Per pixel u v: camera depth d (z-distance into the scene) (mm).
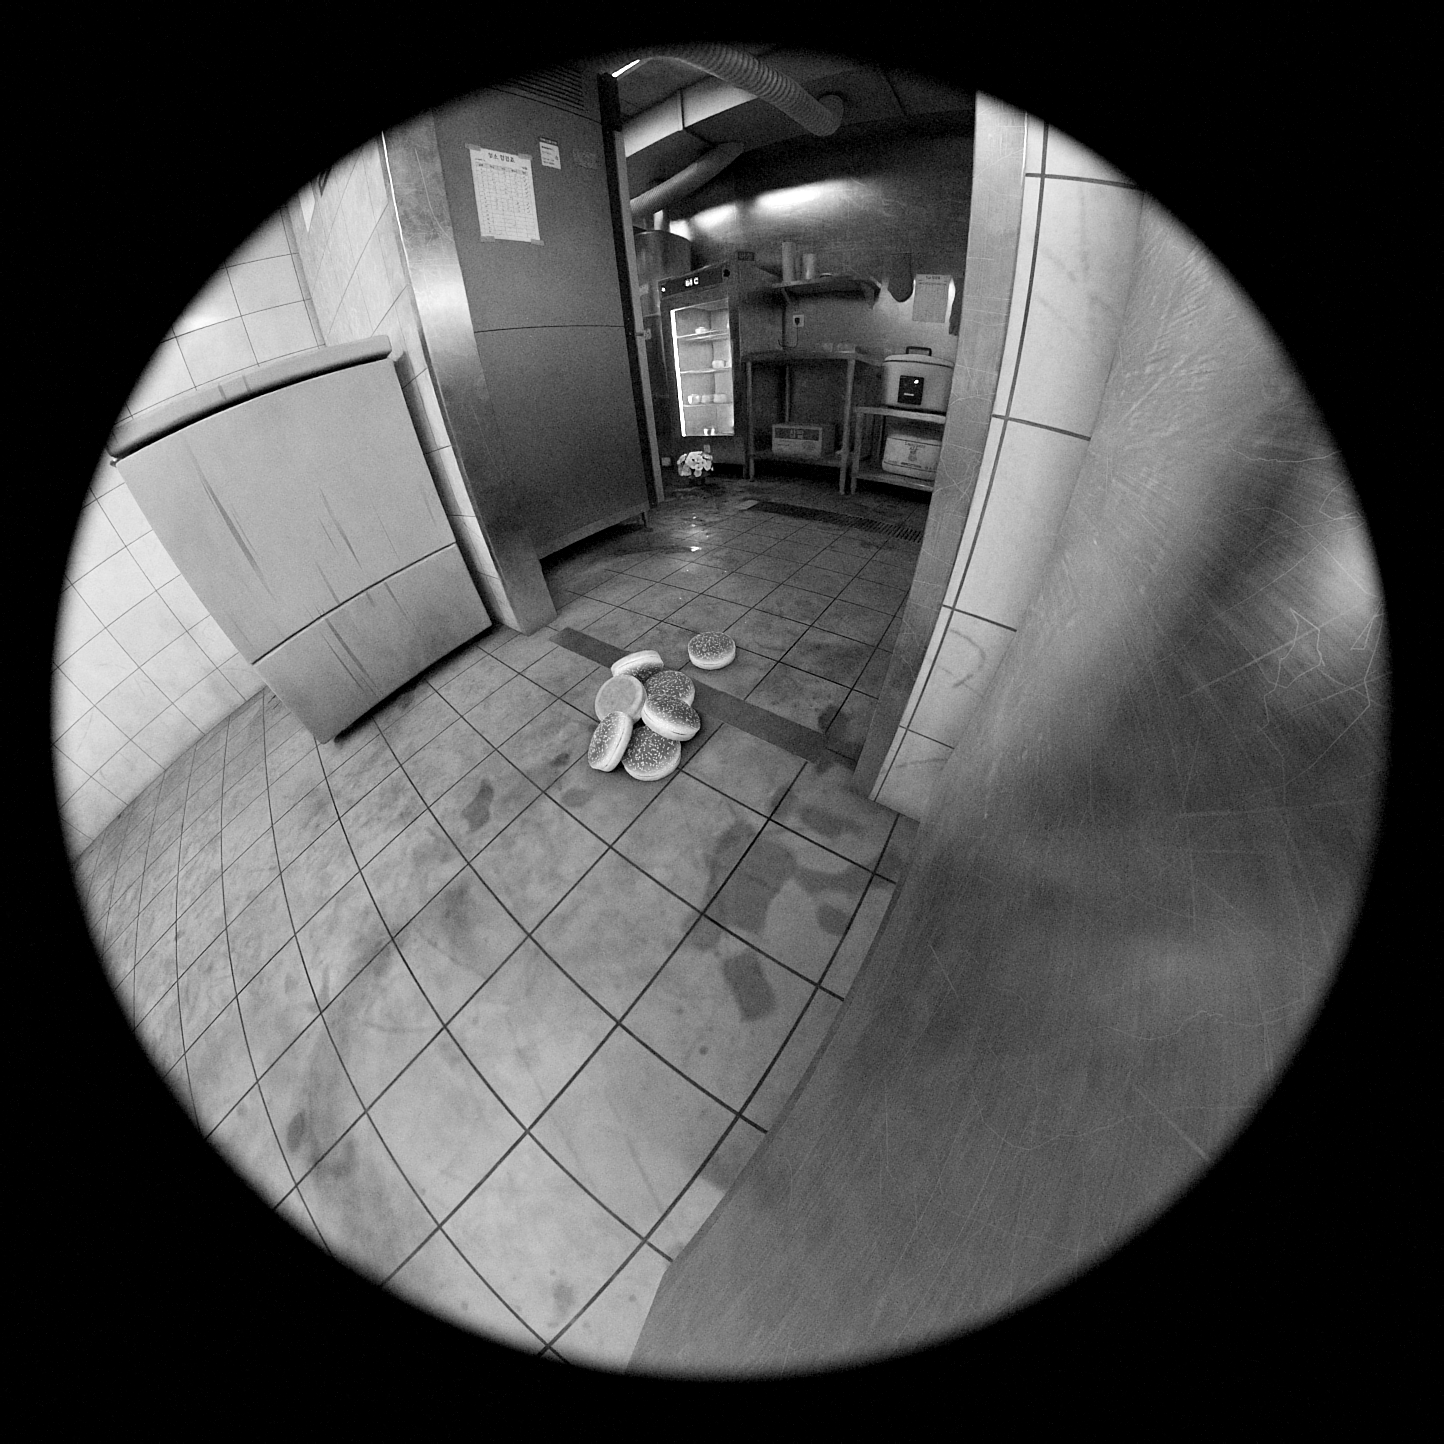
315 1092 285
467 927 516
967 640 388
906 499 2123
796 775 714
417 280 435
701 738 793
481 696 936
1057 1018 67
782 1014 430
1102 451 167
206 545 405
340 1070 320
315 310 672
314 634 678
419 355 571
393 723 882
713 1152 309
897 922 319
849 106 710
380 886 554
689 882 577
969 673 410
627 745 686
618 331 1087
